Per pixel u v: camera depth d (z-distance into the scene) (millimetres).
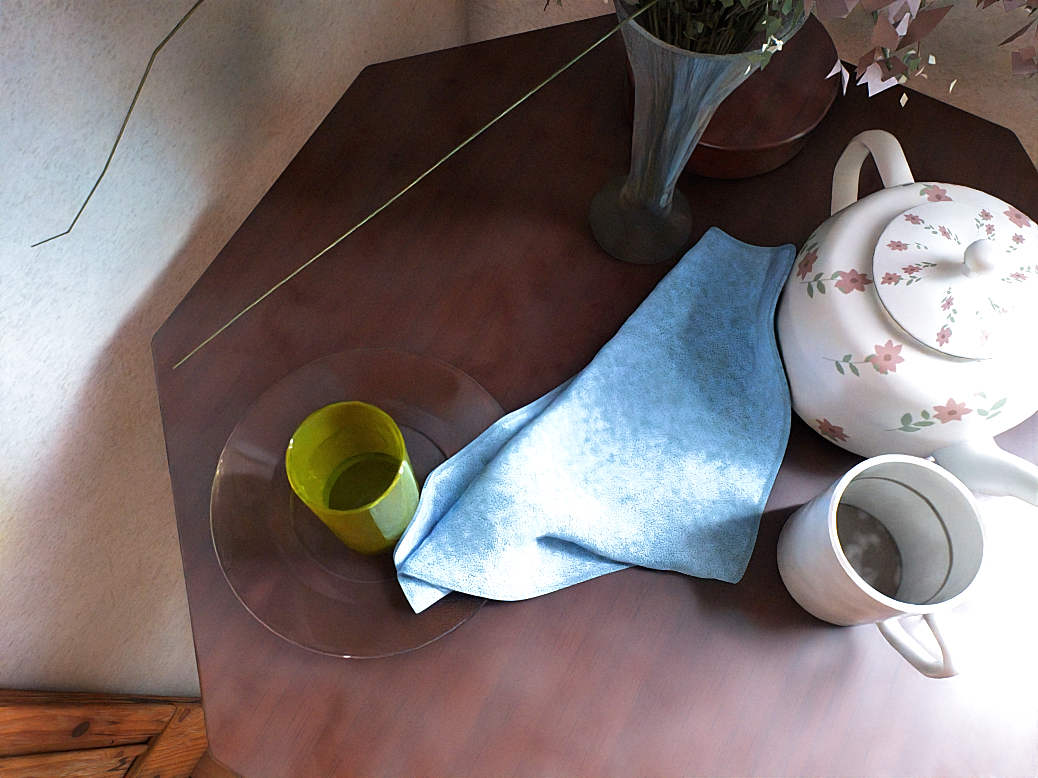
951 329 442
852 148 525
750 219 598
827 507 431
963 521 440
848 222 481
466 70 641
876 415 468
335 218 593
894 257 457
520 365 555
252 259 580
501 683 485
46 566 656
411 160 611
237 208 656
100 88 477
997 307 444
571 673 487
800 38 600
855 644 495
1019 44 607
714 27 400
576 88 636
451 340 561
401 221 593
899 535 502
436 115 626
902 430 468
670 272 572
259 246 584
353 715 477
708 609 501
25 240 481
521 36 653
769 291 529
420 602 483
